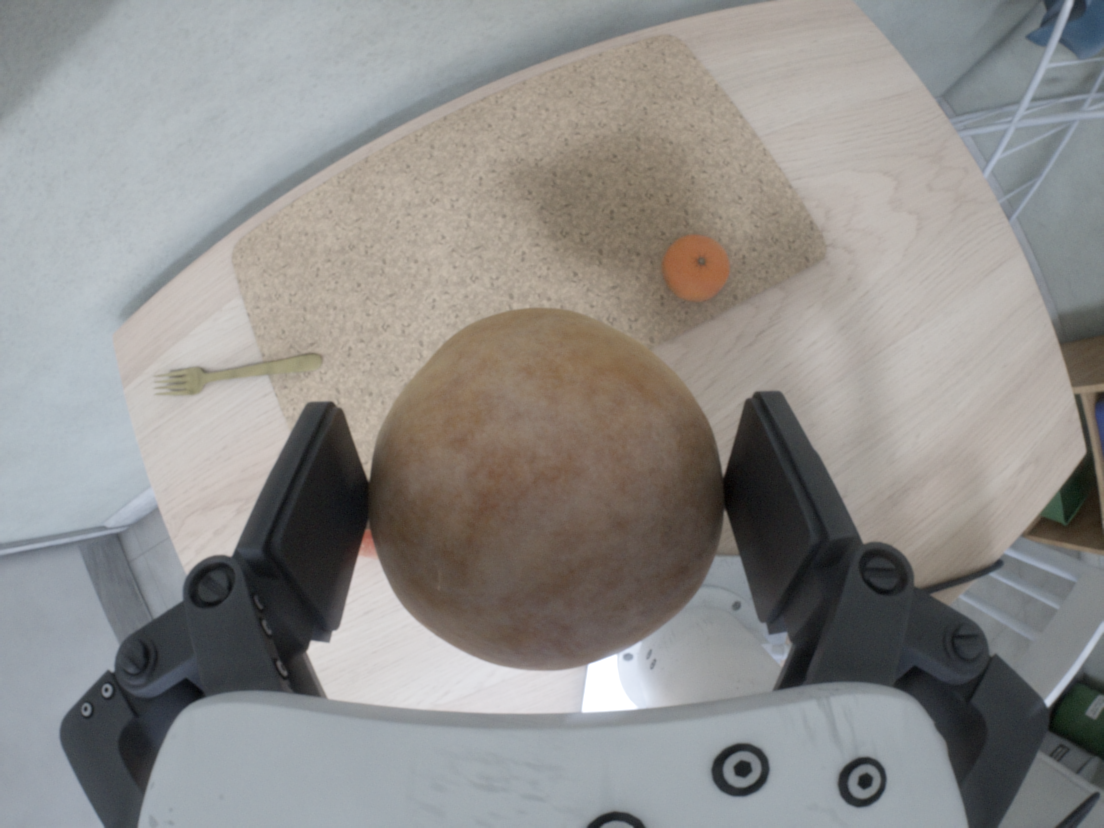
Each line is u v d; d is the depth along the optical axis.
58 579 0.835
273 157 0.390
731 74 0.412
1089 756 0.646
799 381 0.395
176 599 1.139
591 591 0.090
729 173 0.402
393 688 0.389
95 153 0.239
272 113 0.338
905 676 0.063
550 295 0.400
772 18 0.416
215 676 0.051
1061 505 0.893
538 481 0.087
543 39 0.416
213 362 0.410
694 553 0.097
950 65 0.798
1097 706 0.783
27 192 0.209
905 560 0.064
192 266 0.417
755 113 0.409
